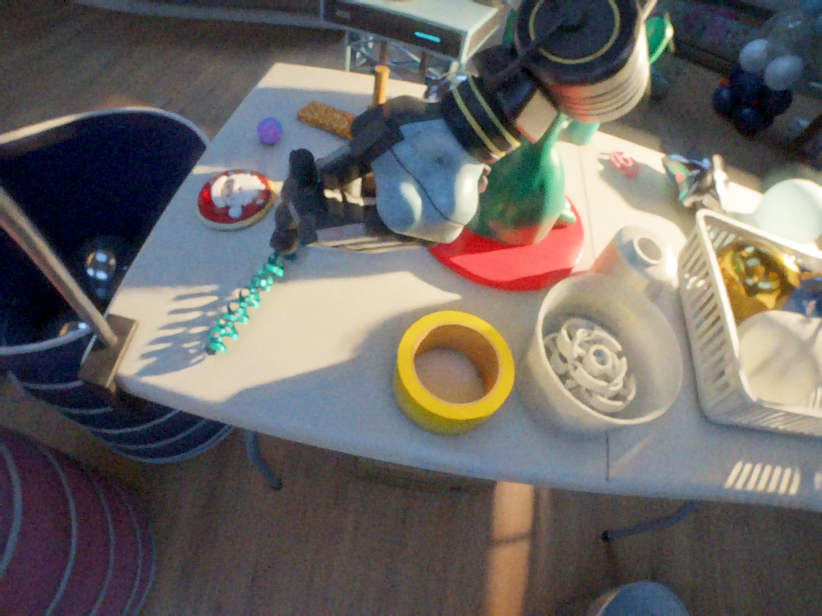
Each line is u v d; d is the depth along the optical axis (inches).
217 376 15.38
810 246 26.62
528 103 10.05
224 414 14.97
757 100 100.97
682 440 16.75
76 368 22.47
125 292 16.48
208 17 89.44
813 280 17.70
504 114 10.57
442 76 21.16
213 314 16.67
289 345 16.52
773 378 15.11
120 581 28.04
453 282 19.25
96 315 13.41
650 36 12.42
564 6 8.33
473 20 32.58
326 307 17.64
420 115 11.07
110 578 26.93
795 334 14.98
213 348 15.07
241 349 16.10
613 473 15.63
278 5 85.57
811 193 22.27
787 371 14.77
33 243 9.85
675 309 20.58
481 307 18.77
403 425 15.57
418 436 15.44
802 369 14.57
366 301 18.07
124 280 16.81
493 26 37.44
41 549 20.38
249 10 87.86
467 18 32.65
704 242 18.53
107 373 14.25
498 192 18.15
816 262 18.53
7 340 29.34
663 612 30.88
